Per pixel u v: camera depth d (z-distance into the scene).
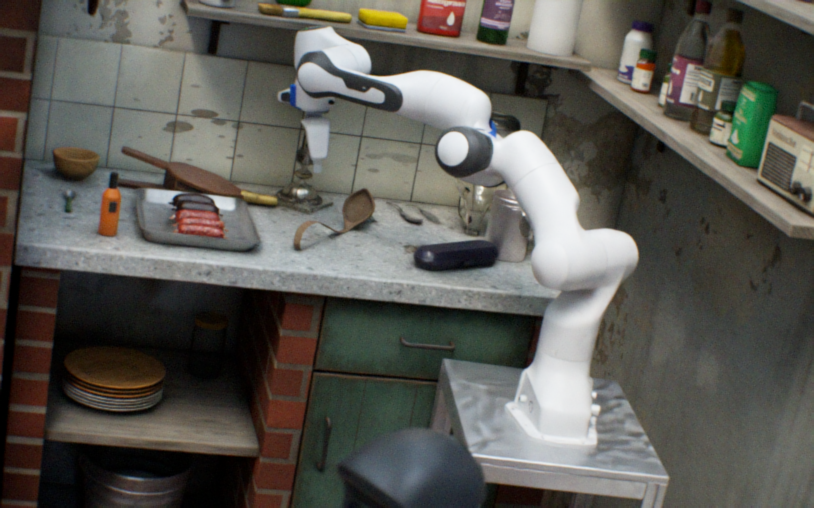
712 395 3.287
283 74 3.613
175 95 3.577
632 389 3.716
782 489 2.939
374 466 1.389
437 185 3.787
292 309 3.195
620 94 3.460
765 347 3.074
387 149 3.729
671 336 3.527
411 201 3.787
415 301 3.213
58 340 3.679
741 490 3.106
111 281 3.681
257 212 3.474
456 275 3.292
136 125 3.582
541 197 2.967
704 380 3.334
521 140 3.022
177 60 3.549
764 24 3.209
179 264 3.080
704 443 3.299
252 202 3.513
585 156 3.855
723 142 3.081
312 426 3.297
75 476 3.836
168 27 3.532
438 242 3.500
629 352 3.758
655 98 3.497
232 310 3.770
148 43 3.536
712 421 3.273
